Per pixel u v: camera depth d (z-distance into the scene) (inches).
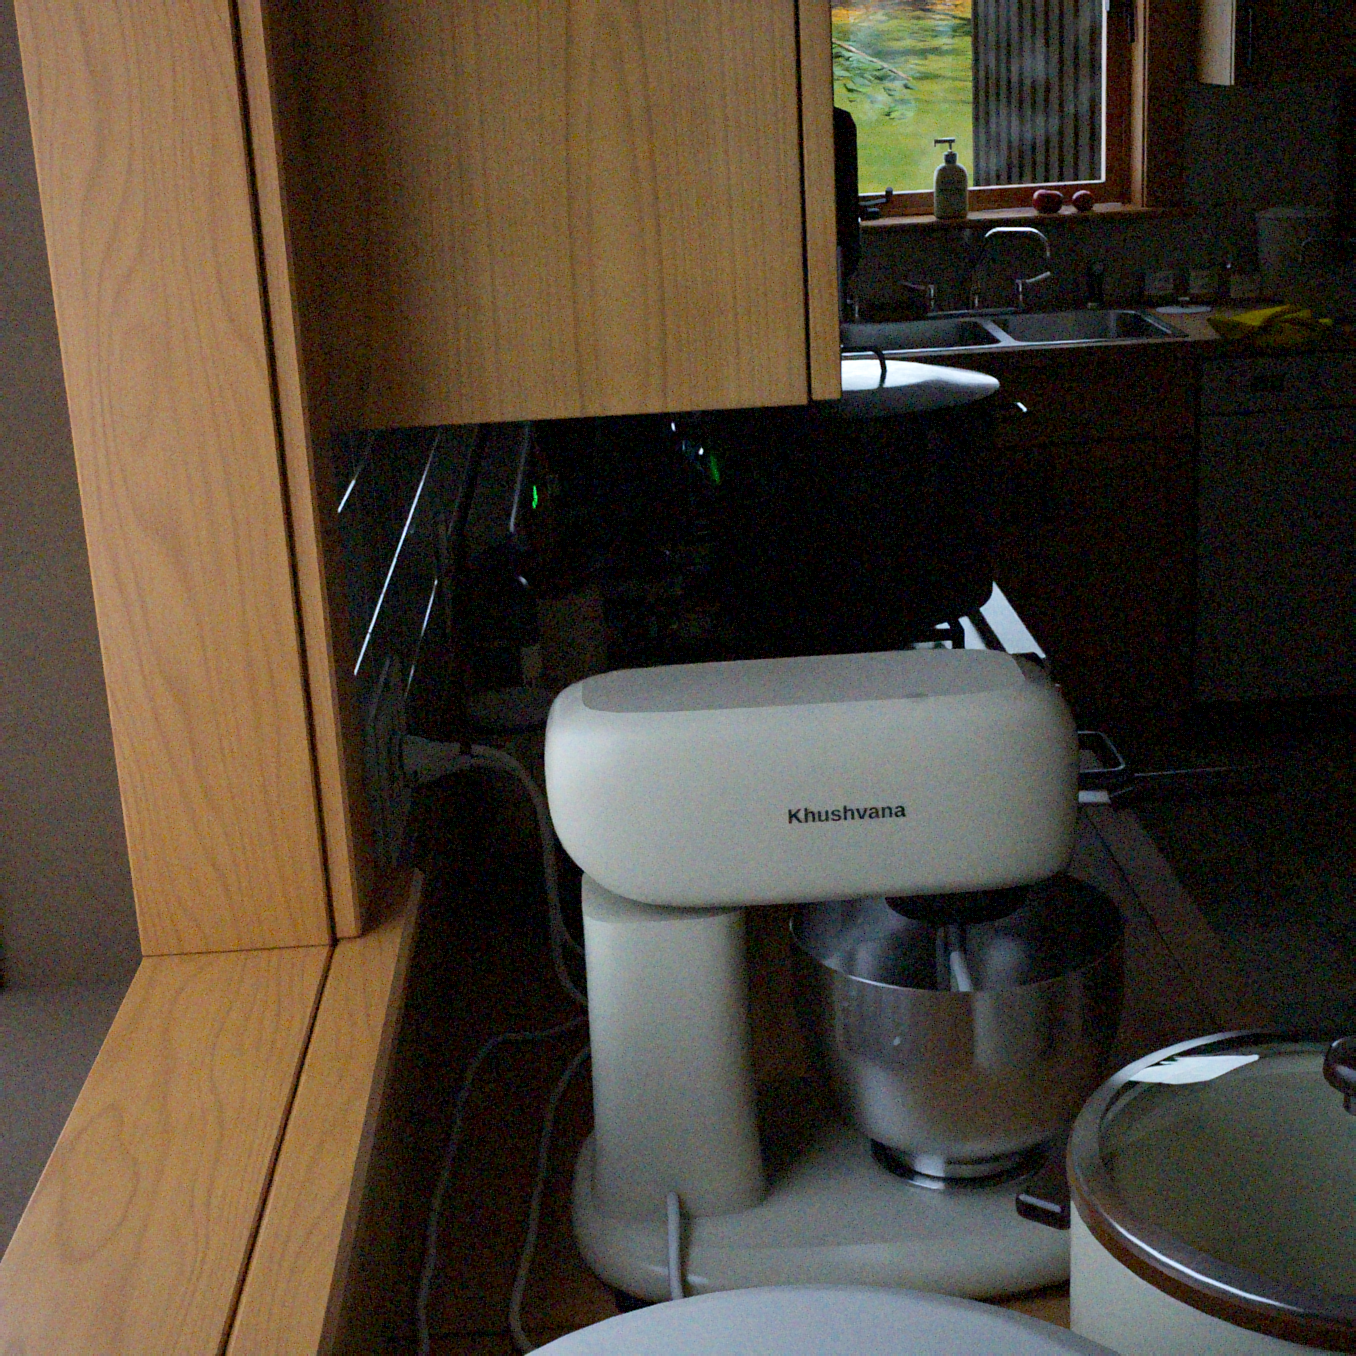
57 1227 38.91
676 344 51.41
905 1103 49.46
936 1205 51.10
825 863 48.58
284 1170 40.43
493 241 50.55
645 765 47.83
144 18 44.00
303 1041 45.53
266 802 49.01
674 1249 49.40
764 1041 62.66
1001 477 181.70
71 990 50.57
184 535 47.14
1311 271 182.42
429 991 63.99
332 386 51.40
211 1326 35.70
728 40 49.43
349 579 55.68
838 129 61.79
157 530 47.09
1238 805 176.46
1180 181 198.16
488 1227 53.85
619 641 103.85
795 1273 49.09
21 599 48.19
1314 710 191.42
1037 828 48.72
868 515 94.50
